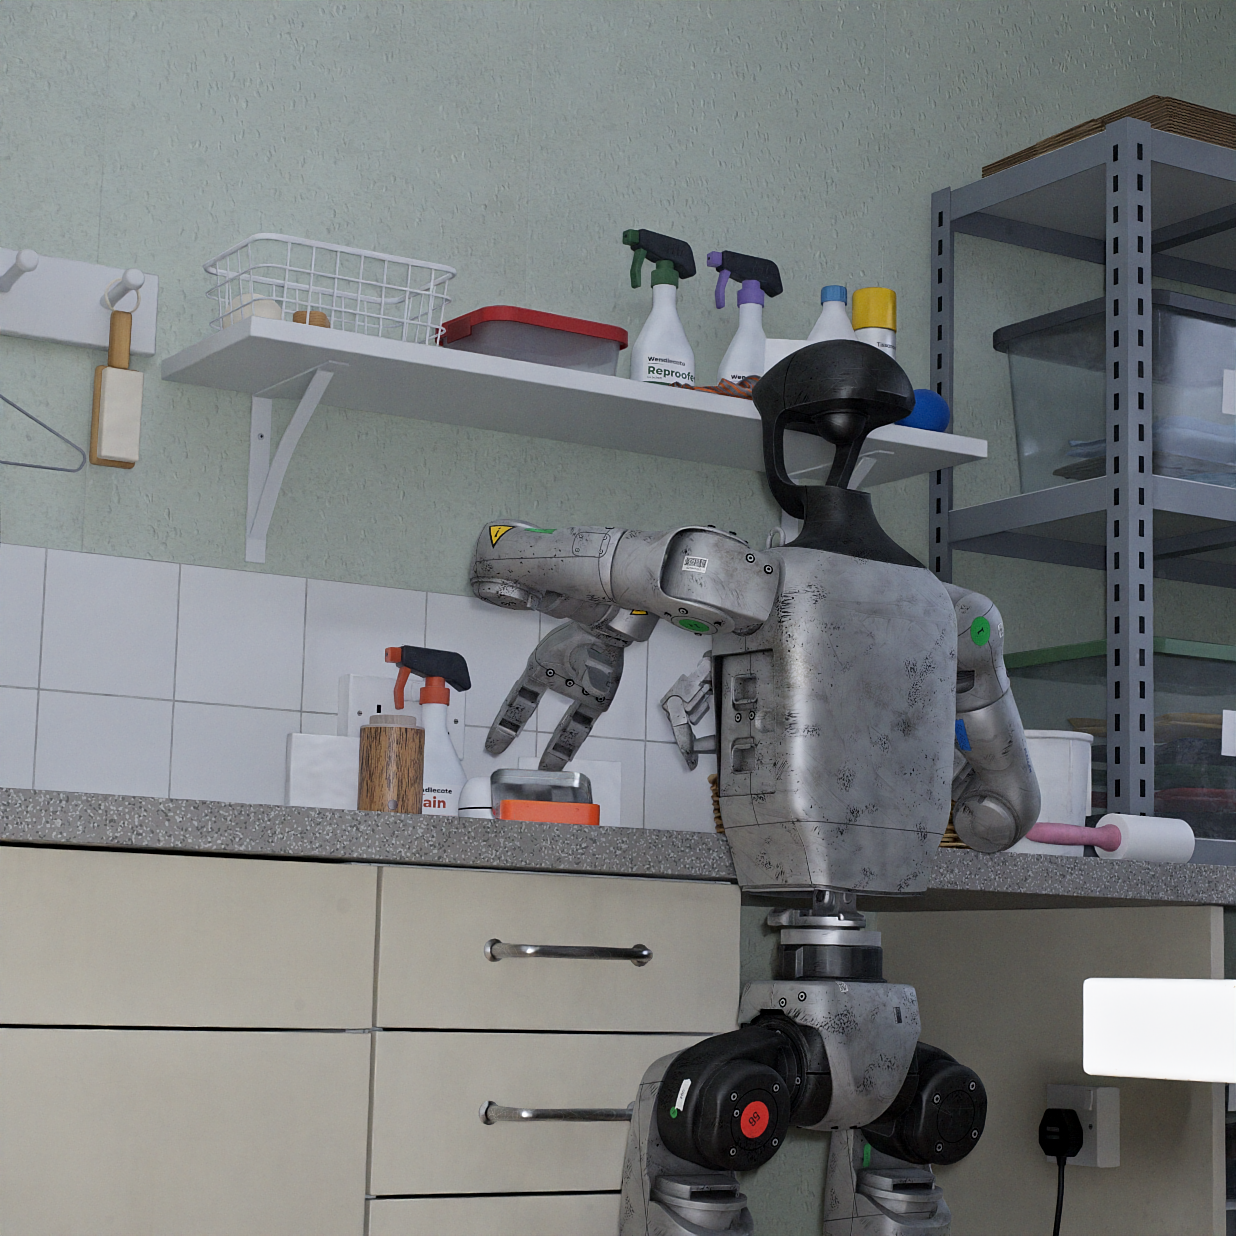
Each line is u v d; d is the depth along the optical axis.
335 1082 2.189
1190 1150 2.734
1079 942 2.911
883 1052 2.143
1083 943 2.905
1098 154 3.112
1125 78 3.620
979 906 2.950
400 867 2.244
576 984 2.323
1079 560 3.445
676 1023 2.375
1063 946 2.933
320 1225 2.168
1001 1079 3.002
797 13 3.323
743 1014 2.175
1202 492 3.073
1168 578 3.527
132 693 2.741
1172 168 3.218
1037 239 3.467
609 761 2.849
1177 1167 2.748
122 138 2.810
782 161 3.285
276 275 2.890
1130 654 2.980
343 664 2.876
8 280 2.675
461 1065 2.254
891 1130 2.213
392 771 2.554
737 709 2.181
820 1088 2.113
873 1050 2.136
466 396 2.841
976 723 2.323
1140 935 2.829
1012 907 2.955
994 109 3.484
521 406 2.883
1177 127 3.129
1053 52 3.553
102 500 2.753
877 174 3.365
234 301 2.754
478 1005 2.269
